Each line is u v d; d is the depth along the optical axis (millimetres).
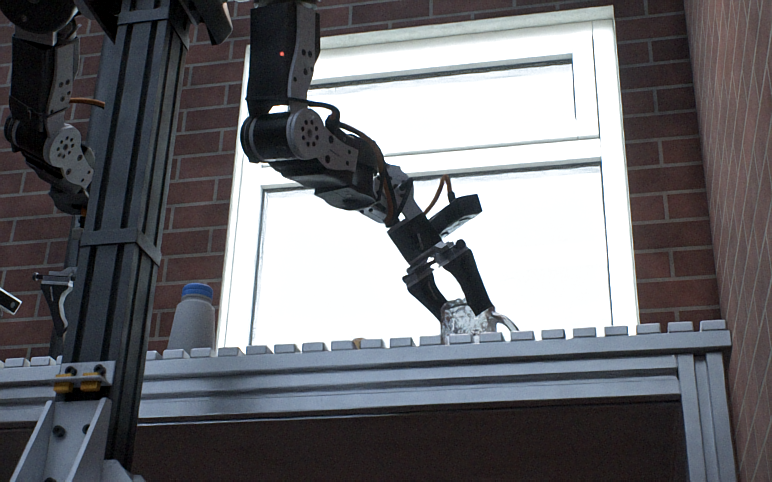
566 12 2918
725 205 2186
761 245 1710
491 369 1207
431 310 1501
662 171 2637
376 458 1566
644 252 2553
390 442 1494
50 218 2949
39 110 1420
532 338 1203
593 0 2903
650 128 2696
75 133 1482
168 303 2755
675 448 1351
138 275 1132
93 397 1058
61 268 2869
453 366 1217
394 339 1236
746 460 2140
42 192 2994
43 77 1397
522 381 1204
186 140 2972
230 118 2975
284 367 1248
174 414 1261
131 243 1129
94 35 3214
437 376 1216
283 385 1249
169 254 2820
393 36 3029
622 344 1178
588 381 1189
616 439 1456
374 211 1422
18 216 2974
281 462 1598
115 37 1360
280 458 1579
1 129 3125
